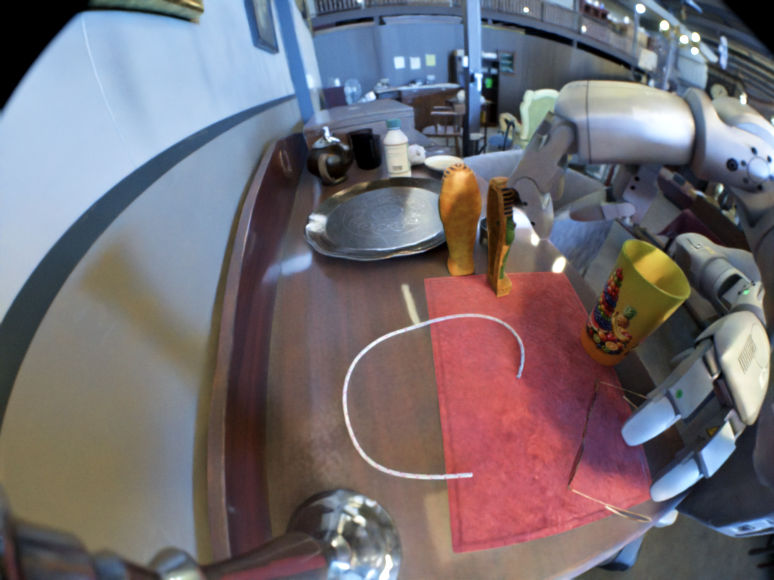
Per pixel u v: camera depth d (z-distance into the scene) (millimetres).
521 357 275
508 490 208
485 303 324
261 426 251
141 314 153
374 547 179
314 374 293
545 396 251
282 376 295
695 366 115
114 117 81
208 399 229
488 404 254
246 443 214
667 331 1302
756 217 53
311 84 1423
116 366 121
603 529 174
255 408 248
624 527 170
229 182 324
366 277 372
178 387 188
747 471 106
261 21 340
